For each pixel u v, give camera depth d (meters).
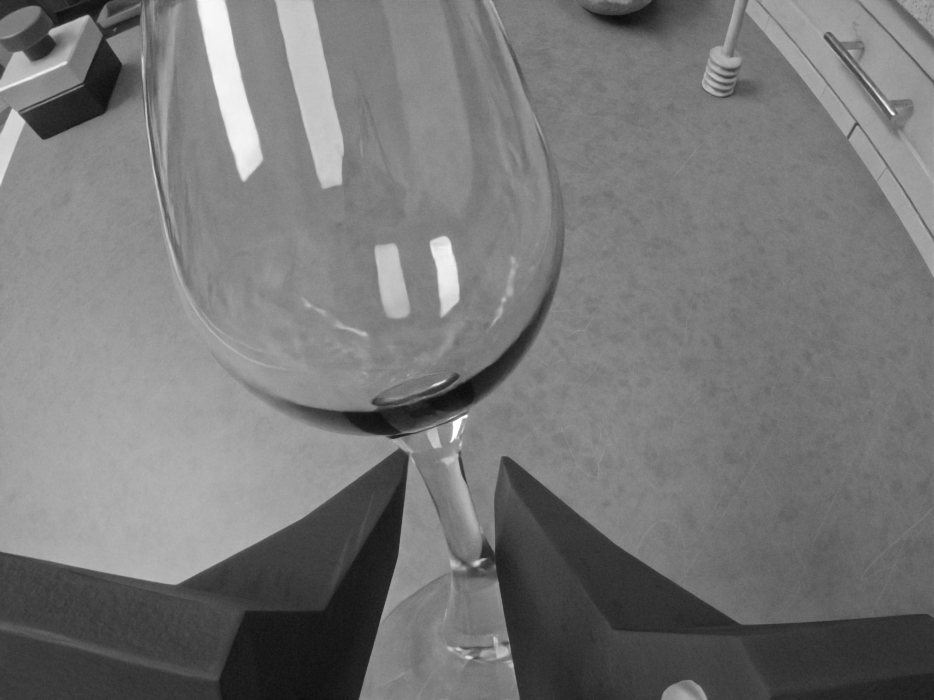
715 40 0.324
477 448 0.225
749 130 0.287
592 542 0.075
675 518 0.207
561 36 0.331
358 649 0.072
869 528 0.196
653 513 0.209
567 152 0.287
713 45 0.322
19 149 0.349
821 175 0.272
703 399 0.226
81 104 0.335
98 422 0.243
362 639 0.074
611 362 0.236
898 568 0.188
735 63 0.276
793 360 0.230
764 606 0.190
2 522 0.223
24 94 0.309
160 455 0.234
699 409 0.225
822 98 0.598
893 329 0.231
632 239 0.261
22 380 0.257
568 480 0.217
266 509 0.221
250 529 0.217
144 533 0.219
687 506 0.209
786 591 0.191
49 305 0.277
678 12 0.339
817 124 0.288
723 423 0.221
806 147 0.281
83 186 0.317
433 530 0.213
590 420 0.227
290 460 0.229
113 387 0.250
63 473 0.233
